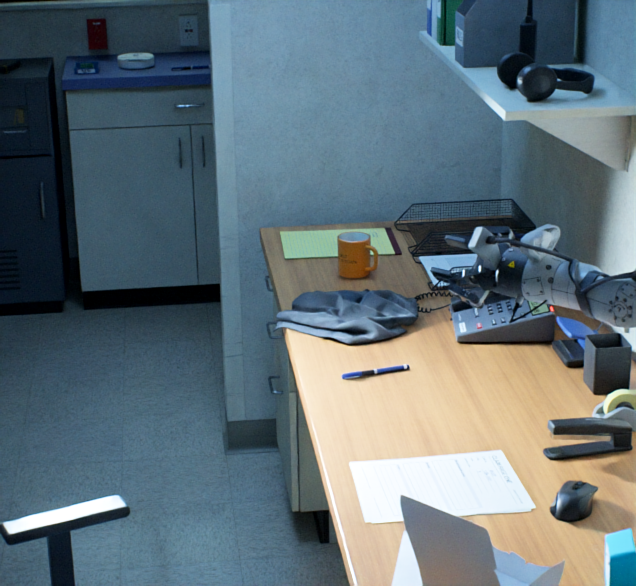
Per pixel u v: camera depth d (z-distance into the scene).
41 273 5.236
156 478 4.095
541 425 2.693
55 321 5.265
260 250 4.035
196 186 5.184
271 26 3.820
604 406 2.671
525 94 2.828
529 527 2.335
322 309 3.227
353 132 3.950
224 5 3.782
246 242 4.022
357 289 3.401
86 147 5.083
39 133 5.073
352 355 3.024
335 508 2.405
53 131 5.149
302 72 3.874
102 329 5.184
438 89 3.938
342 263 3.468
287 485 3.793
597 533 2.314
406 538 2.306
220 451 4.250
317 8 3.819
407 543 2.292
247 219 3.999
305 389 2.863
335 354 3.030
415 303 3.247
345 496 2.443
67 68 5.140
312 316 3.178
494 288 2.168
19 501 3.976
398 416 2.739
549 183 3.552
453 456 2.574
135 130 5.084
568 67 3.152
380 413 2.753
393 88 3.921
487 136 4.003
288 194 3.989
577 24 3.239
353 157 3.975
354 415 2.746
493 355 3.013
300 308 3.257
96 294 5.364
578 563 2.228
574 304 2.090
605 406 2.665
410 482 2.483
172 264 5.276
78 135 5.065
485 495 2.435
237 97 3.875
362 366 2.968
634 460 2.553
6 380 4.764
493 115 3.984
